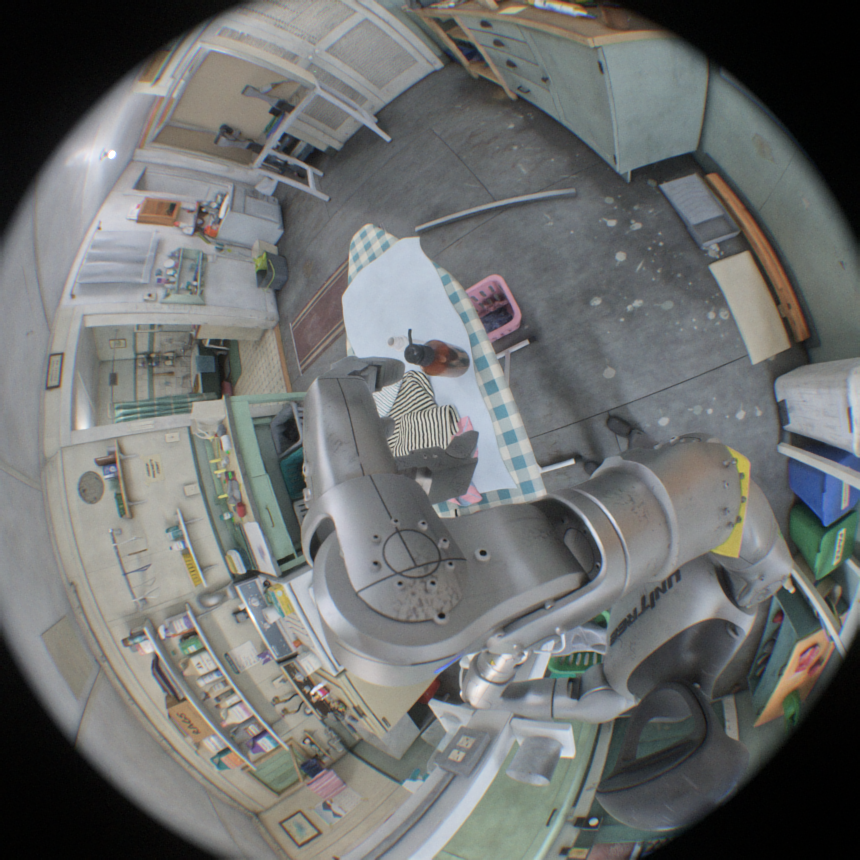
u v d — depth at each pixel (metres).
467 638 0.059
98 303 0.974
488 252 1.266
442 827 0.135
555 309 1.142
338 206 1.859
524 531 0.089
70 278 0.667
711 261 0.639
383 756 1.312
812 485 0.335
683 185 0.554
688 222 0.618
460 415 0.540
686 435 0.124
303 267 2.216
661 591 0.210
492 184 1.150
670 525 0.080
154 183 1.377
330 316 2.037
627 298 0.939
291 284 2.361
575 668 1.025
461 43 0.687
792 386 0.416
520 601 0.069
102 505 0.914
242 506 1.356
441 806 0.185
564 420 1.208
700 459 0.090
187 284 1.651
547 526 0.096
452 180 1.272
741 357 0.658
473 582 0.074
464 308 0.500
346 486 0.092
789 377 0.438
